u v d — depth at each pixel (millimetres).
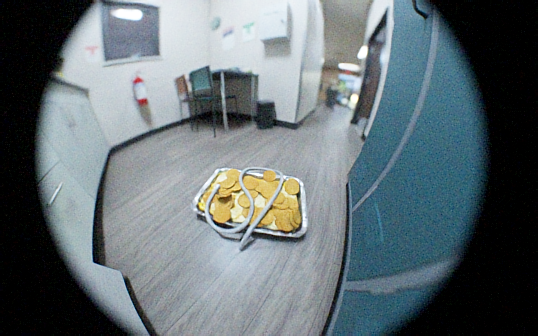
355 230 281
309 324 108
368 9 769
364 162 420
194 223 411
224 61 1508
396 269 70
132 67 709
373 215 226
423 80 99
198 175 685
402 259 72
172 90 1338
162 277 187
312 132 1462
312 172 752
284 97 1358
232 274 260
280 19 750
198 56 1427
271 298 195
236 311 153
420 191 101
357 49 2654
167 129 1486
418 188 108
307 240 373
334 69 6269
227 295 195
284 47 1023
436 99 74
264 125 1441
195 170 726
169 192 535
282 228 359
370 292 81
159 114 1299
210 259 295
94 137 444
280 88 1324
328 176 714
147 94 1037
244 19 989
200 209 431
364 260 161
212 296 183
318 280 232
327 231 396
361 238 227
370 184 314
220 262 291
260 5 795
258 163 830
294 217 377
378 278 90
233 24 1088
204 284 213
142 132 1144
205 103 1969
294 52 1006
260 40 998
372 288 84
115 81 603
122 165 668
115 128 786
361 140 1353
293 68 1115
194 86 1089
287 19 739
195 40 1226
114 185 463
